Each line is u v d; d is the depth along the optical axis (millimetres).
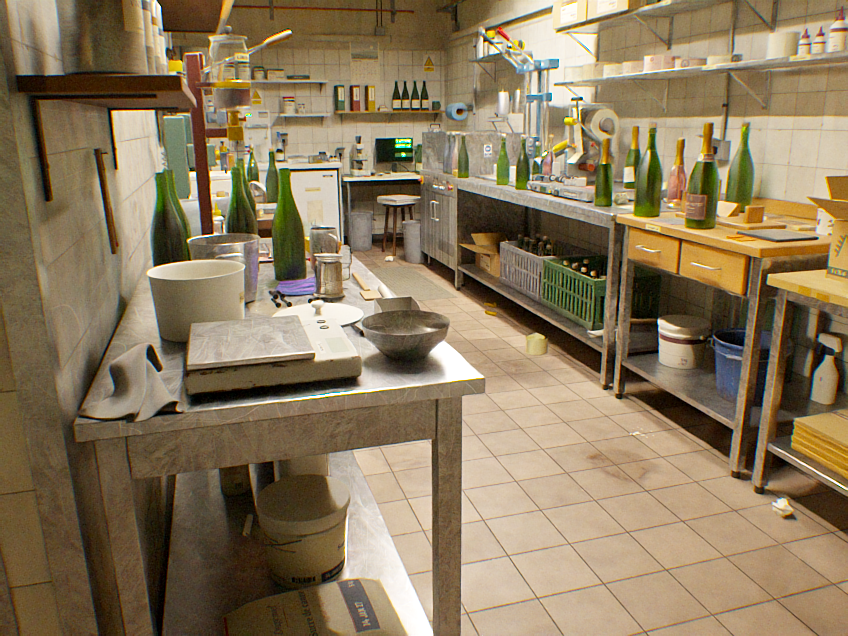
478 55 5917
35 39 1019
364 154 7286
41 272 927
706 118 3491
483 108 6342
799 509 2313
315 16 6803
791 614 1818
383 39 6999
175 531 1880
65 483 986
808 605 1851
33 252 898
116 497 1069
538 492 2451
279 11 6699
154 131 3031
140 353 1080
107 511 1071
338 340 1219
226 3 2761
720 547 2116
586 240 4764
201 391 1080
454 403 1194
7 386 935
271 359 1103
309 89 6962
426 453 2752
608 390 3371
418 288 5464
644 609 1851
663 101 3813
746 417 2452
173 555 1774
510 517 2298
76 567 1023
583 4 3956
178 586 1654
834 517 2261
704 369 3058
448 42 7079
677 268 2716
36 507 989
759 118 3148
